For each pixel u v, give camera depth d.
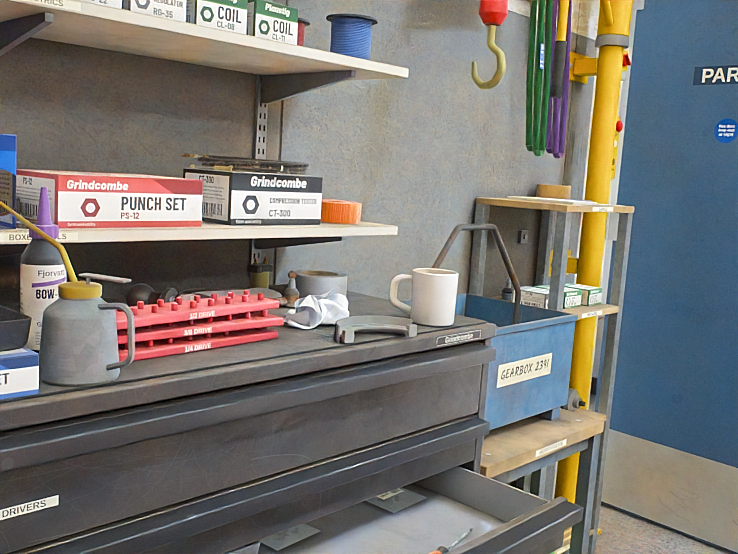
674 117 2.658
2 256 1.198
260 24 1.329
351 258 1.924
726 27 2.518
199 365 1.003
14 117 1.300
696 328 2.640
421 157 2.059
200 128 1.562
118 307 0.879
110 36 1.227
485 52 2.194
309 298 1.269
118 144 1.440
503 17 1.764
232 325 1.113
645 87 2.727
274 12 1.347
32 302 0.950
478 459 1.469
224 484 1.036
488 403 1.684
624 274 2.338
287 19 1.370
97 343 0.884
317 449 1.154
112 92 1.418
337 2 1.774
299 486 1.090
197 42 1.235
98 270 1.447
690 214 2.636
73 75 1.361
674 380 2.705
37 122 1.328
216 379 0.995
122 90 1.431
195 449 0.994
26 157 1.323
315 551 1.244
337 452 1.186
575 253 2.722
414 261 2.099
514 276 1.982
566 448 1.843
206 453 1.007
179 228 1.205
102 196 1.129
